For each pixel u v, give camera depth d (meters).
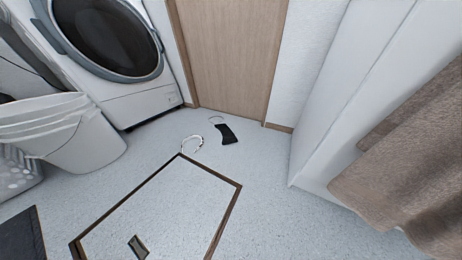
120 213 0.403
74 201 0.435
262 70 0.701
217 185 0.489
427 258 0.295
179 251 0.323
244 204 0.424
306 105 0.587
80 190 0.472
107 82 0.648
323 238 0.340
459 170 0.125
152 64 0.809
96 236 0.349
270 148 0.672
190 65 0.957
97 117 0.529
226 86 0.902
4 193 0.420
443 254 0.160
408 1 0.136
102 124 0.548
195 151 0.647
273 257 0.310
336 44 0.383
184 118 1.002
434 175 0.145
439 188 0.139
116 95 0.690
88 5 0.536
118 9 0.620
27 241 0.329
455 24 0.115
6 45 0.594
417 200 0.156
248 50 0.675
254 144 0.704
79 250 0.321
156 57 0.823
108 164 0.587
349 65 0.247
